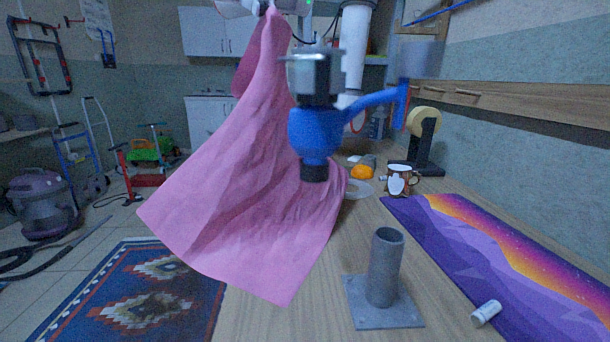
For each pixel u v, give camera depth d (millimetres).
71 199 1905
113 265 1598
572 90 442
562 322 320
